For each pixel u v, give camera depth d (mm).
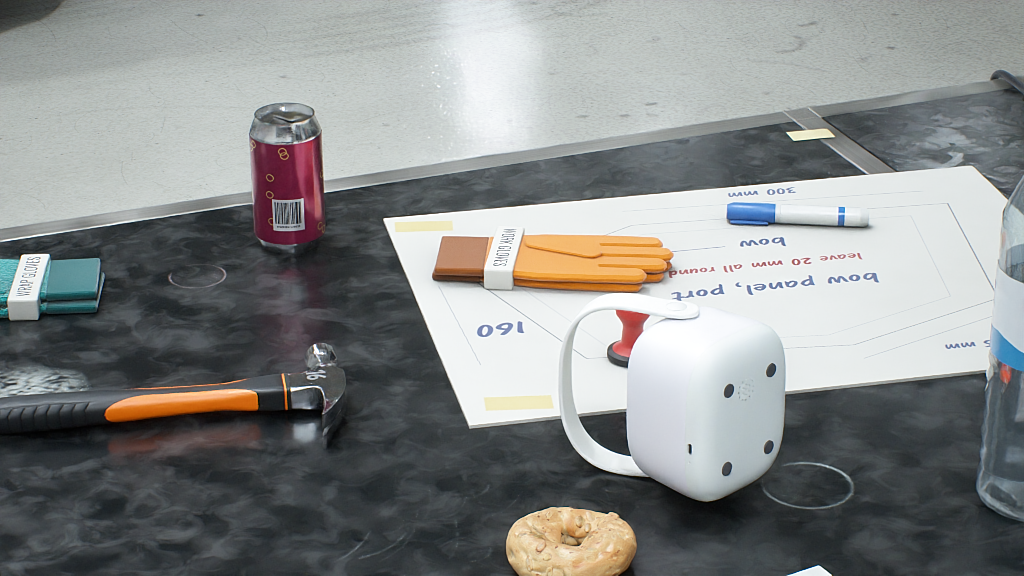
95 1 5414
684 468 1720
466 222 2234
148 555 1703
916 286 2102
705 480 1720
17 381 1950
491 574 1679
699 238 2198
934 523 1740
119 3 5400
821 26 5237
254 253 2179
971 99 2533
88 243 2201
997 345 1703
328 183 2329
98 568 1688
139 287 2113
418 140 4629
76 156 4560
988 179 2332
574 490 1785
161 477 1805
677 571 1681
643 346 1728
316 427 1876
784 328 2027
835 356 1979
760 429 1746
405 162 4527
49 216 4298
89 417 1863
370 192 2308
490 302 2076
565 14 5318
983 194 2290
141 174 4477
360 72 4980
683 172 2351
